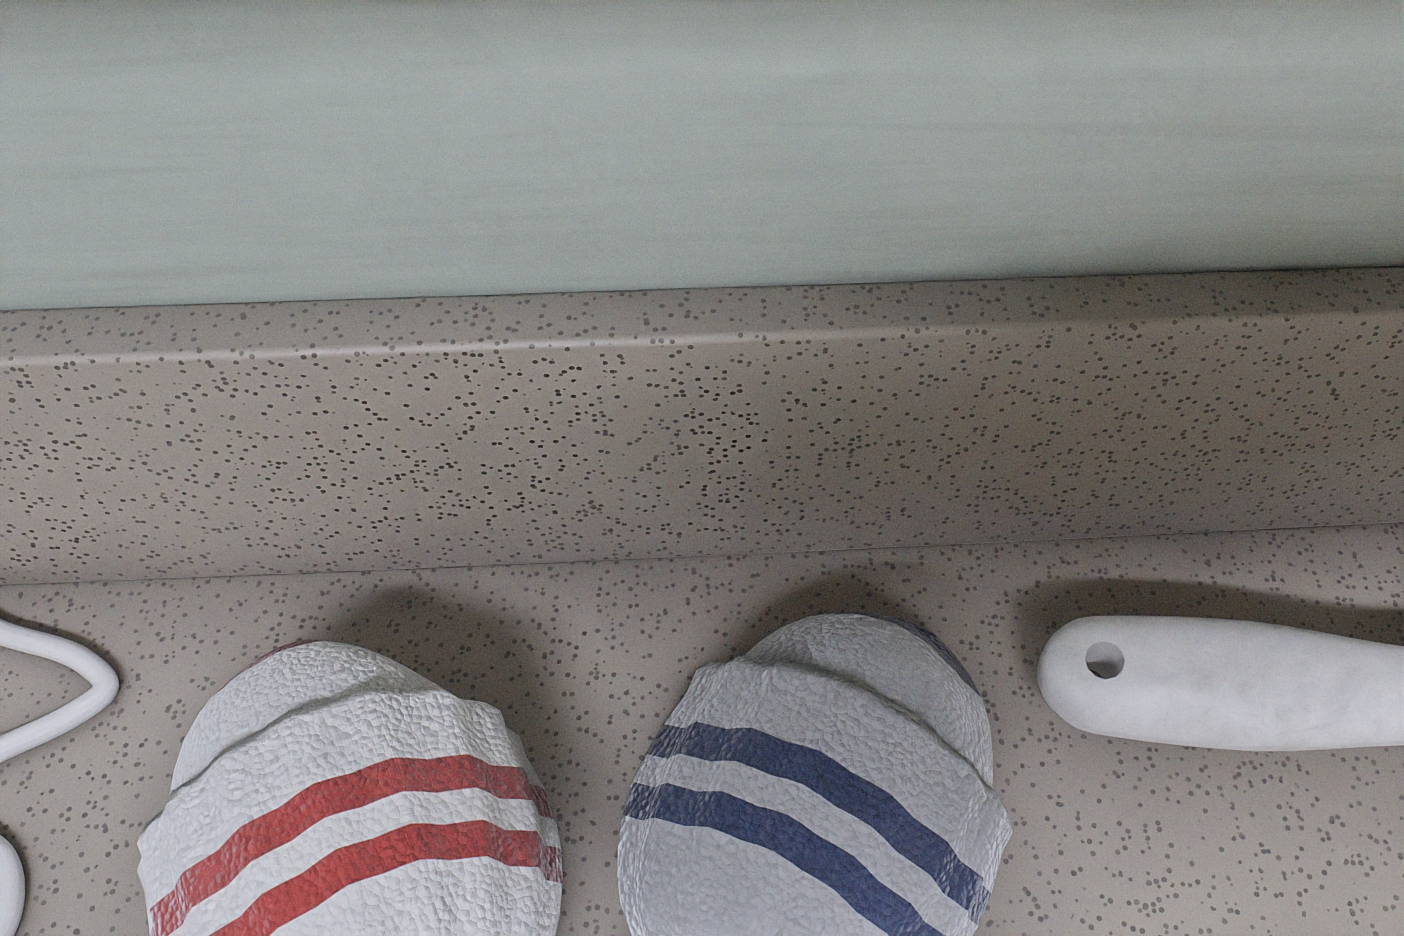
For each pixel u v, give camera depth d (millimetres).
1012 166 304
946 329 316
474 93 278
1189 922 314
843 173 302
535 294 318
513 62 273
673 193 302
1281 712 315
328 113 279
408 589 366
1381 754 344
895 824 269
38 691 341
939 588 372
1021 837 327
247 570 363
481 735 289
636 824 280
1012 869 321
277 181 290
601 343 309
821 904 259
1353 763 342
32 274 304
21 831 317
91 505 338
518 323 312
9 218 292
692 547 371
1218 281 329
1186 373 333
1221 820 331
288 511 345
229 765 268
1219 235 325
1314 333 326
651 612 364
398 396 316
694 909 262
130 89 270
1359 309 324
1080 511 373
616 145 291
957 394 332
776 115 288
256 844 258
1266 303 325
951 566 377
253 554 358
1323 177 314
